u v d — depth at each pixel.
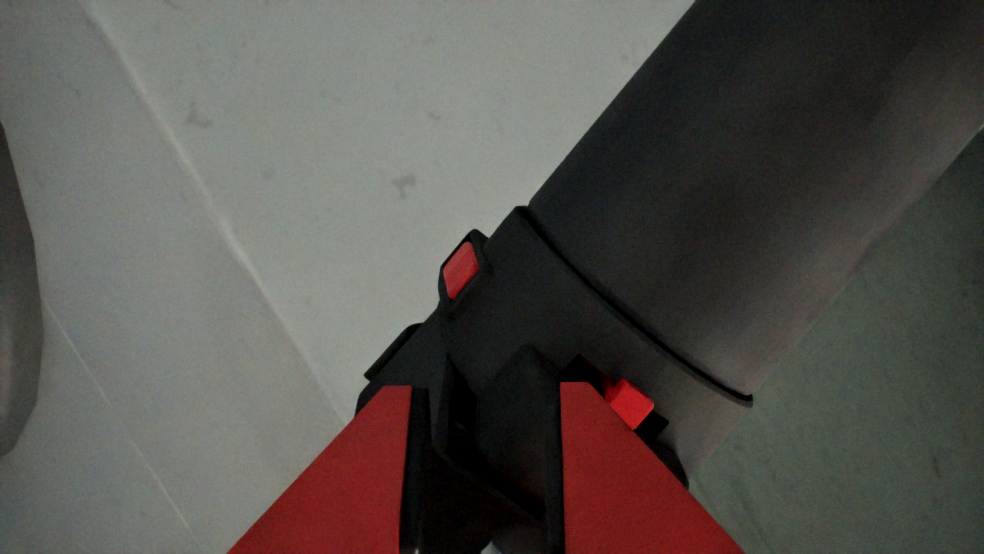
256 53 0.369
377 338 0.372
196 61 0.361
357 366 0.368
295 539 0.215
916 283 1.111
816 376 1.048
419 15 0.394
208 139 0.359
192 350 0.388
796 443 1.029
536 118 0.406
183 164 0.356
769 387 1.026
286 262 0.364
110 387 0.418
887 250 1.102
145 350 0.400
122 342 0.405
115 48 0.352
